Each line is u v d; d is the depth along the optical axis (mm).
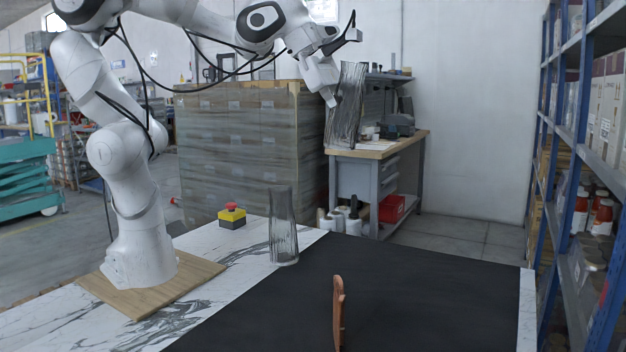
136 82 10247
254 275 898
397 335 658
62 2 635
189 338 654
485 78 3242
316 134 2592
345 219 2417
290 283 857
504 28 3053
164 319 712
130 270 799
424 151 3597
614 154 778
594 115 1019
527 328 646
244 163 2643
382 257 980
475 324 674
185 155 2960
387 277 874
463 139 3472
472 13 3164
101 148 669
